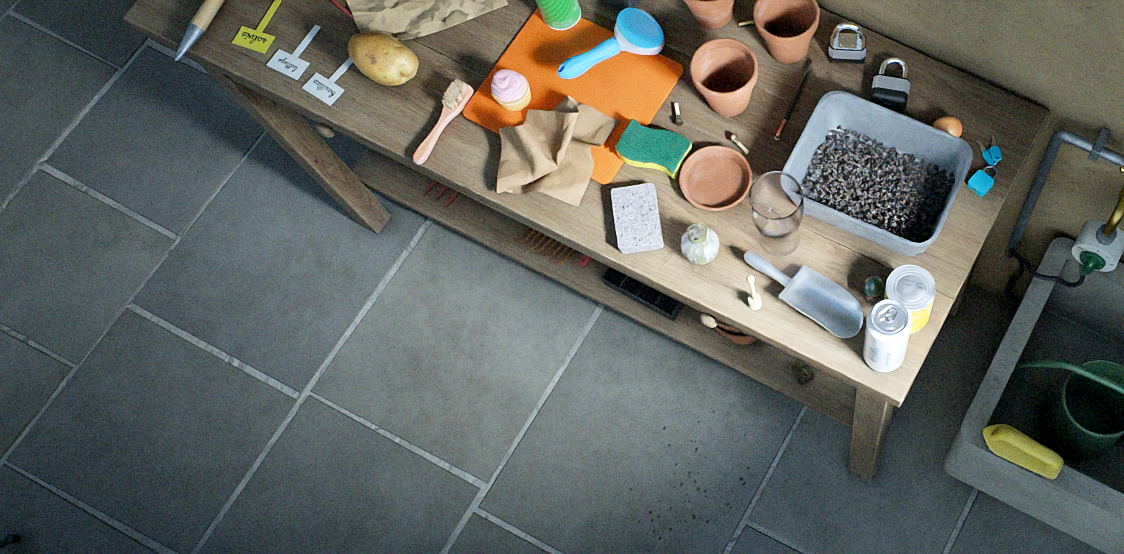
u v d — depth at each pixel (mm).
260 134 2658
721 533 2377
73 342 2466
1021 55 1704
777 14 1766
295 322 2502
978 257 2332
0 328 2474
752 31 1809
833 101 1691
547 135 1712
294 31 1777
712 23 1783
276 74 1749
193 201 2590
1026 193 2084
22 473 2368
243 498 2365
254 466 2391
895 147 1737
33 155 2615
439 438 2425
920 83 1788
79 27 2737
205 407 2428
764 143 1741
